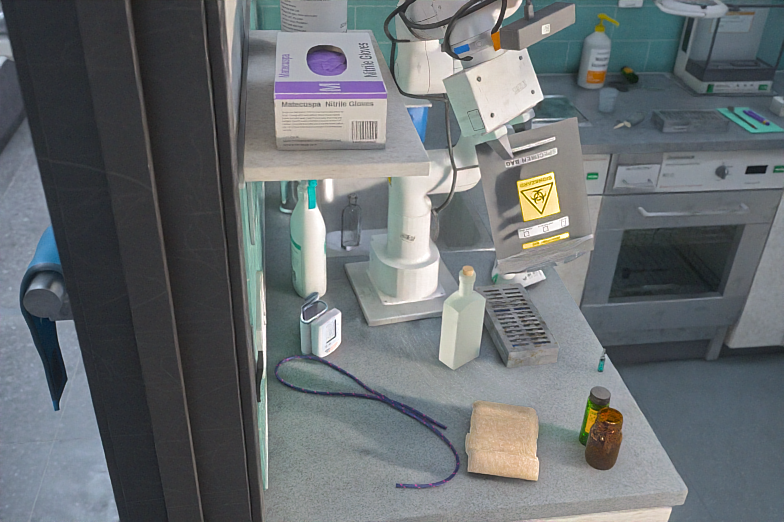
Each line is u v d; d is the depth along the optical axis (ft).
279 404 4.054
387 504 3.516
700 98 8.377
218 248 2.096
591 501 3.590
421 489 3.598
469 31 3.299
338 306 4.828
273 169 2.744
